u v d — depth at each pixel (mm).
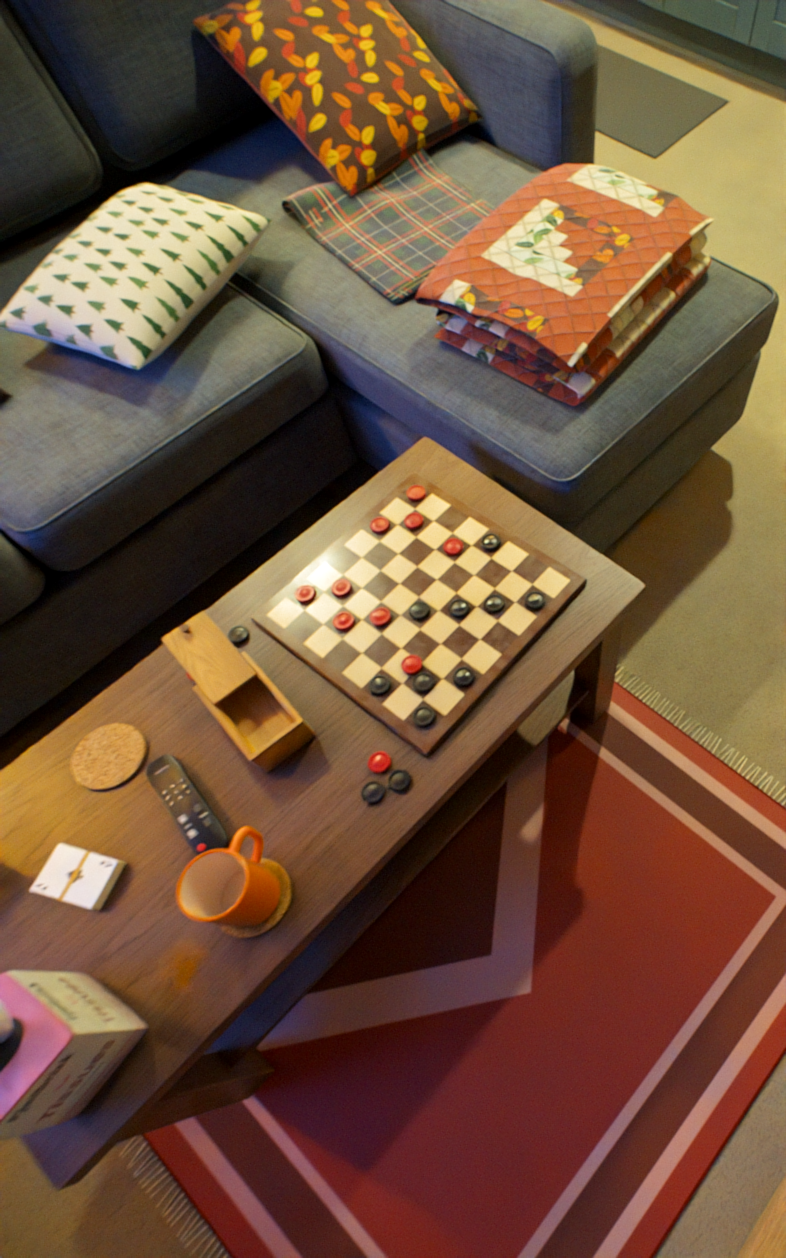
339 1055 1142
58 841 852
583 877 1257
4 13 1171
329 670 932
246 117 1593
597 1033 1149
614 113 2313
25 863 841
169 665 954
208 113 1416
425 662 934
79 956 795
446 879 1260
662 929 1217
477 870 1266
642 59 2458
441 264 1164
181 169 1459
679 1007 1163
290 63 1310
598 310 1102
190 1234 1050
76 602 1234
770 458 1680
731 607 1502
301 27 1317
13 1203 1075
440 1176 1069
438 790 871
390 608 972
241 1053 1019
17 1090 629
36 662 1248
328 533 1045
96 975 786
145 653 1479
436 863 1273
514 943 1211
